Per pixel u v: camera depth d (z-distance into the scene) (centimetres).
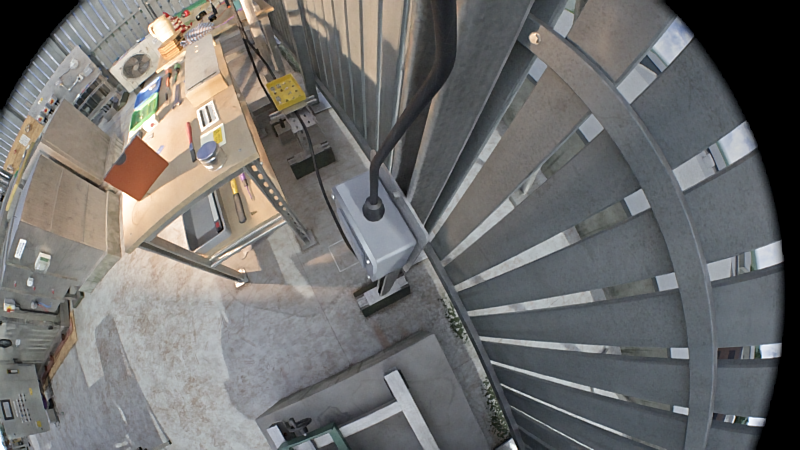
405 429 88.8
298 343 122.2
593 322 36.5
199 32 56.5
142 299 124.6
